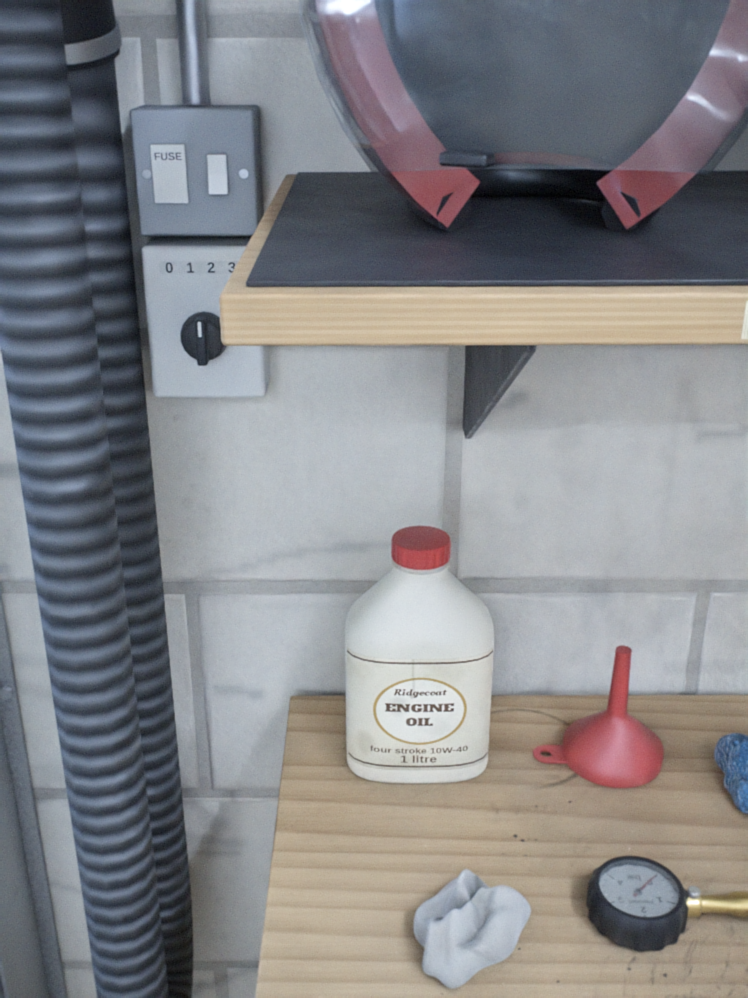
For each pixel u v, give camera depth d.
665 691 0.967
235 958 1.104
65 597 0.709
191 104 0.765
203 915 1.080
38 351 0.639
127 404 0.792
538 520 0.899
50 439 0.663
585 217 0.581
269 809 1.024
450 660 0.789
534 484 0.886
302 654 0.952
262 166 0.782
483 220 0.574
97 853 0.801
